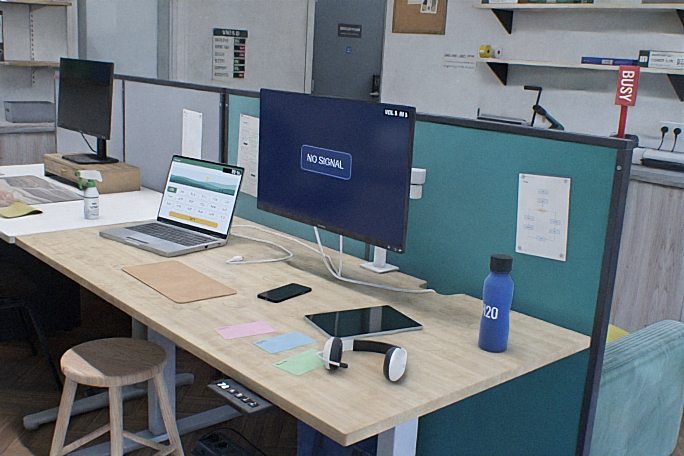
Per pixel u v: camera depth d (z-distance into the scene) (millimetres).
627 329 3823
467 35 5053
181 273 2143
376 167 1913
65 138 4100
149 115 3374
